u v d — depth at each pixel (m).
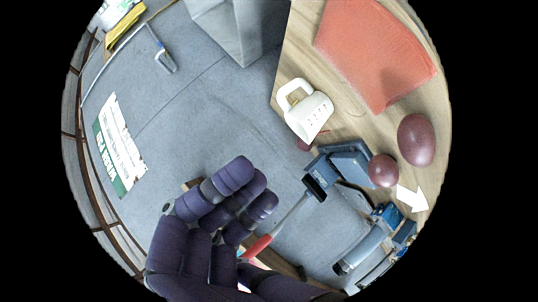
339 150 0.398
